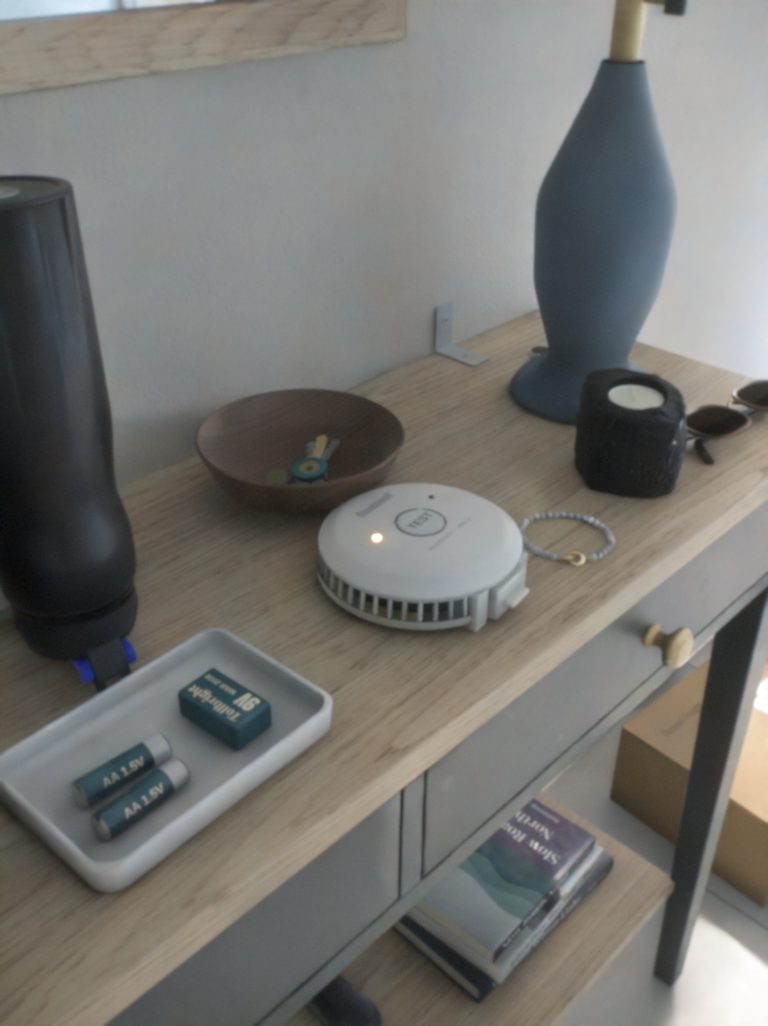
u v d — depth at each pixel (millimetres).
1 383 463
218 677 544
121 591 544
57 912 445
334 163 789
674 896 1201
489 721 613
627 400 739
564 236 777
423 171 865
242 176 731
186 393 769
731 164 1260
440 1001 1063
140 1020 467
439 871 643
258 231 760
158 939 434
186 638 605
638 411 718
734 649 989
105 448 511
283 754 508
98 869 441
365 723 545
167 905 449
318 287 827
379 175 829
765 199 1367
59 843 455
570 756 731
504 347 979
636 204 754
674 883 1191
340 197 807
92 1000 412
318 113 759
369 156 813
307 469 743
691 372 933
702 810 1110
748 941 1337
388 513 649
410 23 791
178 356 750
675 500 742
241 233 749
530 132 950
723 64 1156
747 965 1308
